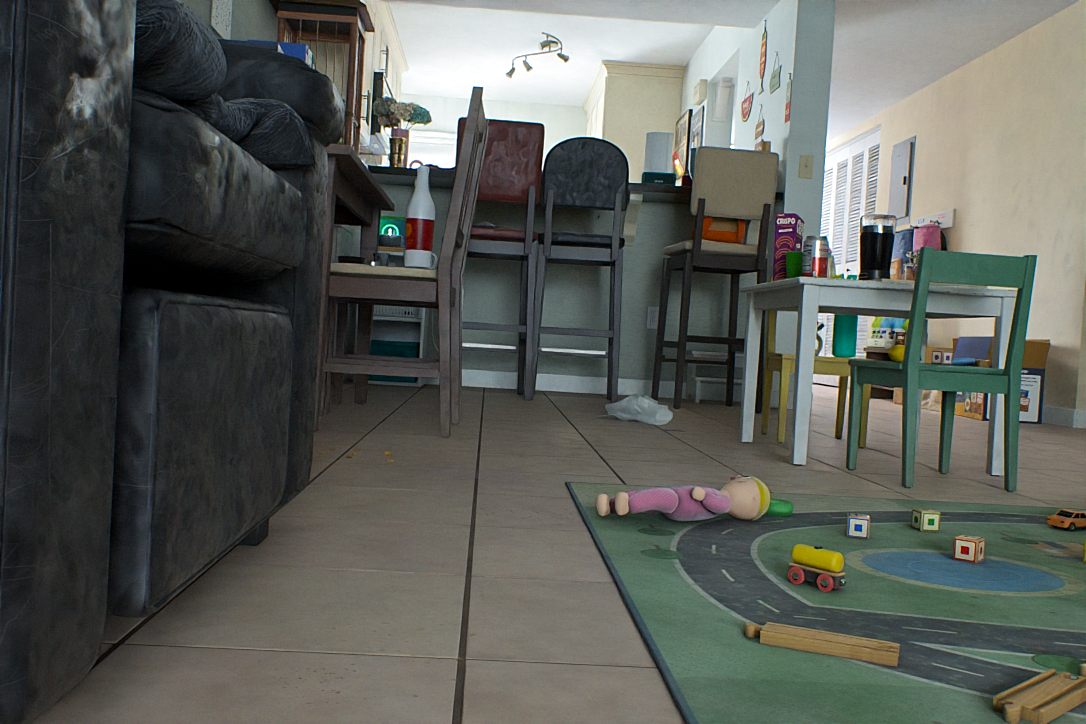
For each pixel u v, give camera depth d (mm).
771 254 5085
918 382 2247
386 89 6651
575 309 5259
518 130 4277
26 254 505
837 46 5925
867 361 2416
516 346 4744
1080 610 1181
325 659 871
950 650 987
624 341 5275
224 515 878
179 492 750
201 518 805
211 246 834
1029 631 1075
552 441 2769
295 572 1164
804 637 966
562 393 5106
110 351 609
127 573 704
